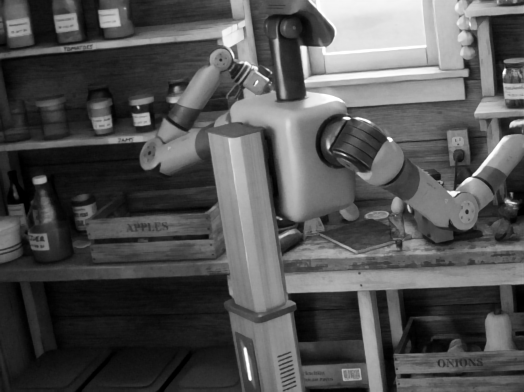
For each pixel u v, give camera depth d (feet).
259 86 10.253
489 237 10.576
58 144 11.204
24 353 12.548
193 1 11.658
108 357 12.216
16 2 10.996
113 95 12.047
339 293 12.293
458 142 11.527
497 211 11.298
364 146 8.513
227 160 8.726
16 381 11.743
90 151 12.254
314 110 8.729
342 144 8.525
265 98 9.229
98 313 12.773
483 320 11.575
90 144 11.156
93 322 12.813
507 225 10.403
